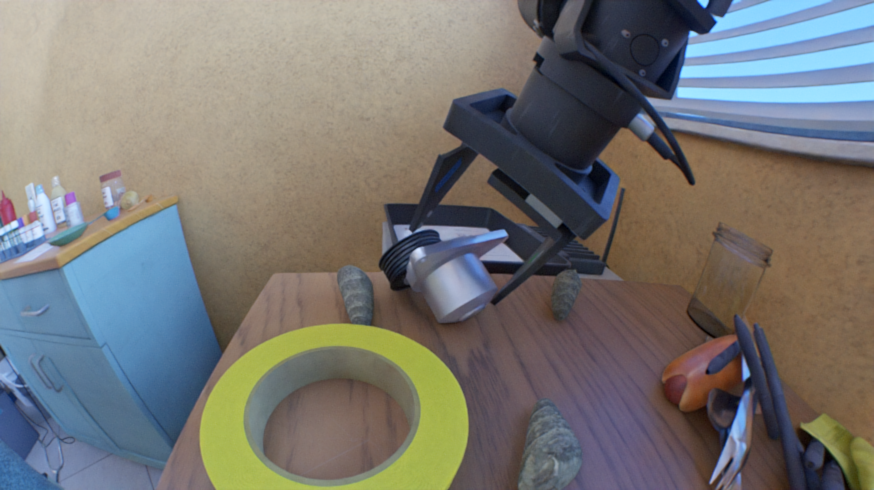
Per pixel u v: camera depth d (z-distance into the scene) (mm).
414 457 103
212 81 487
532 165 118
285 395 158
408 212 636
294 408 152
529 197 134
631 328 208
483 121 120
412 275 201
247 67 479
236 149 588
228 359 184
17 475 69
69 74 366
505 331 210
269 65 481
